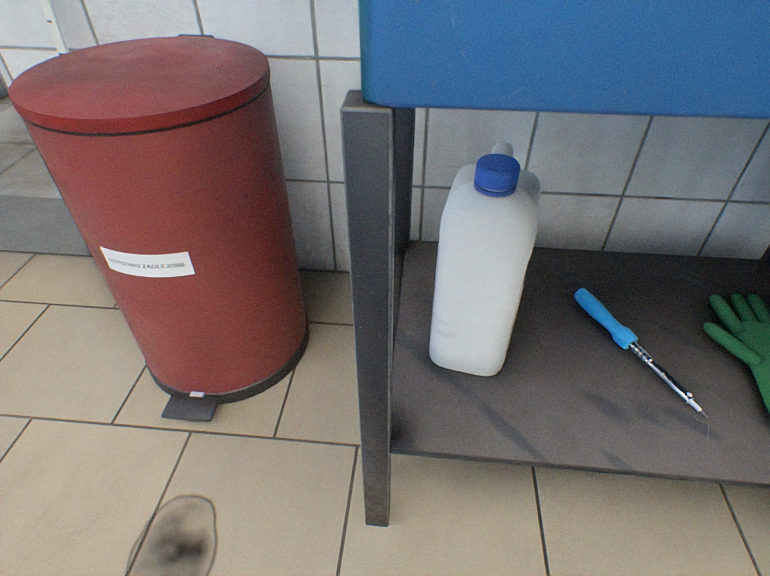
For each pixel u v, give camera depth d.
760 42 0.268
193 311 0.750
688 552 0.714
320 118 0.937
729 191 0.955
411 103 0.309
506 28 0.275
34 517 0.753
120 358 0.987
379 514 0.712
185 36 0.785
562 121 0.895
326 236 1.122
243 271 0.746
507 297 0.584
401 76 0.298
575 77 0.289
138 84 0.589
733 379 0.684
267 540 0.726
